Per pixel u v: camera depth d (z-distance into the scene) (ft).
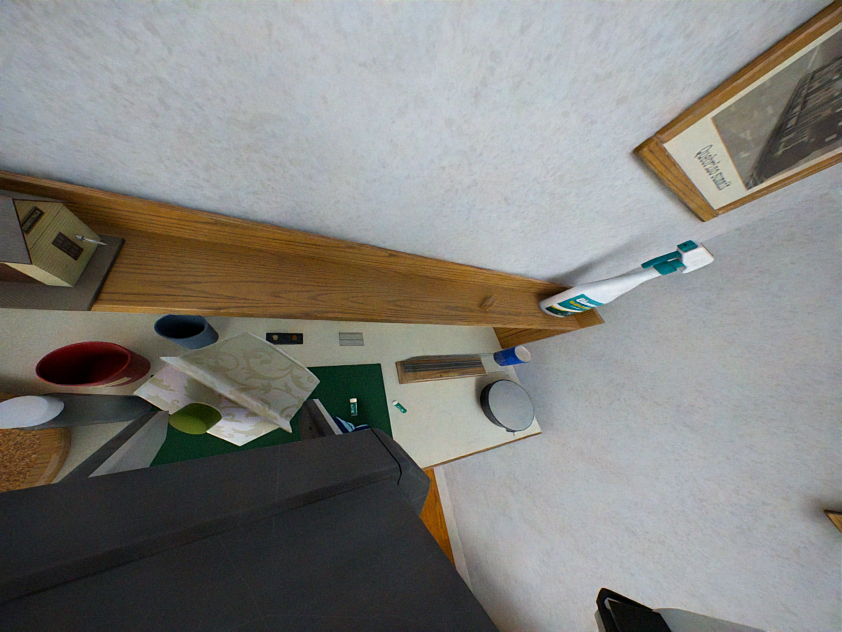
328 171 0.784
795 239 1.281
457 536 3.742
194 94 0.558
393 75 0.567
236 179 0.774
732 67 0.632
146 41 0.472
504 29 0.514
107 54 0.483
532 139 0.760
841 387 1.166
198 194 0.810
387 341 2.137
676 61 0.605
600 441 2.065
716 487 1.500
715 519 1.501
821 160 0.978
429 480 0.256
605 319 2.050
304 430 0.381
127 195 0.783
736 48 0.594
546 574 2.471
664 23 0.535
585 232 1.307
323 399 1.643
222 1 0.437
